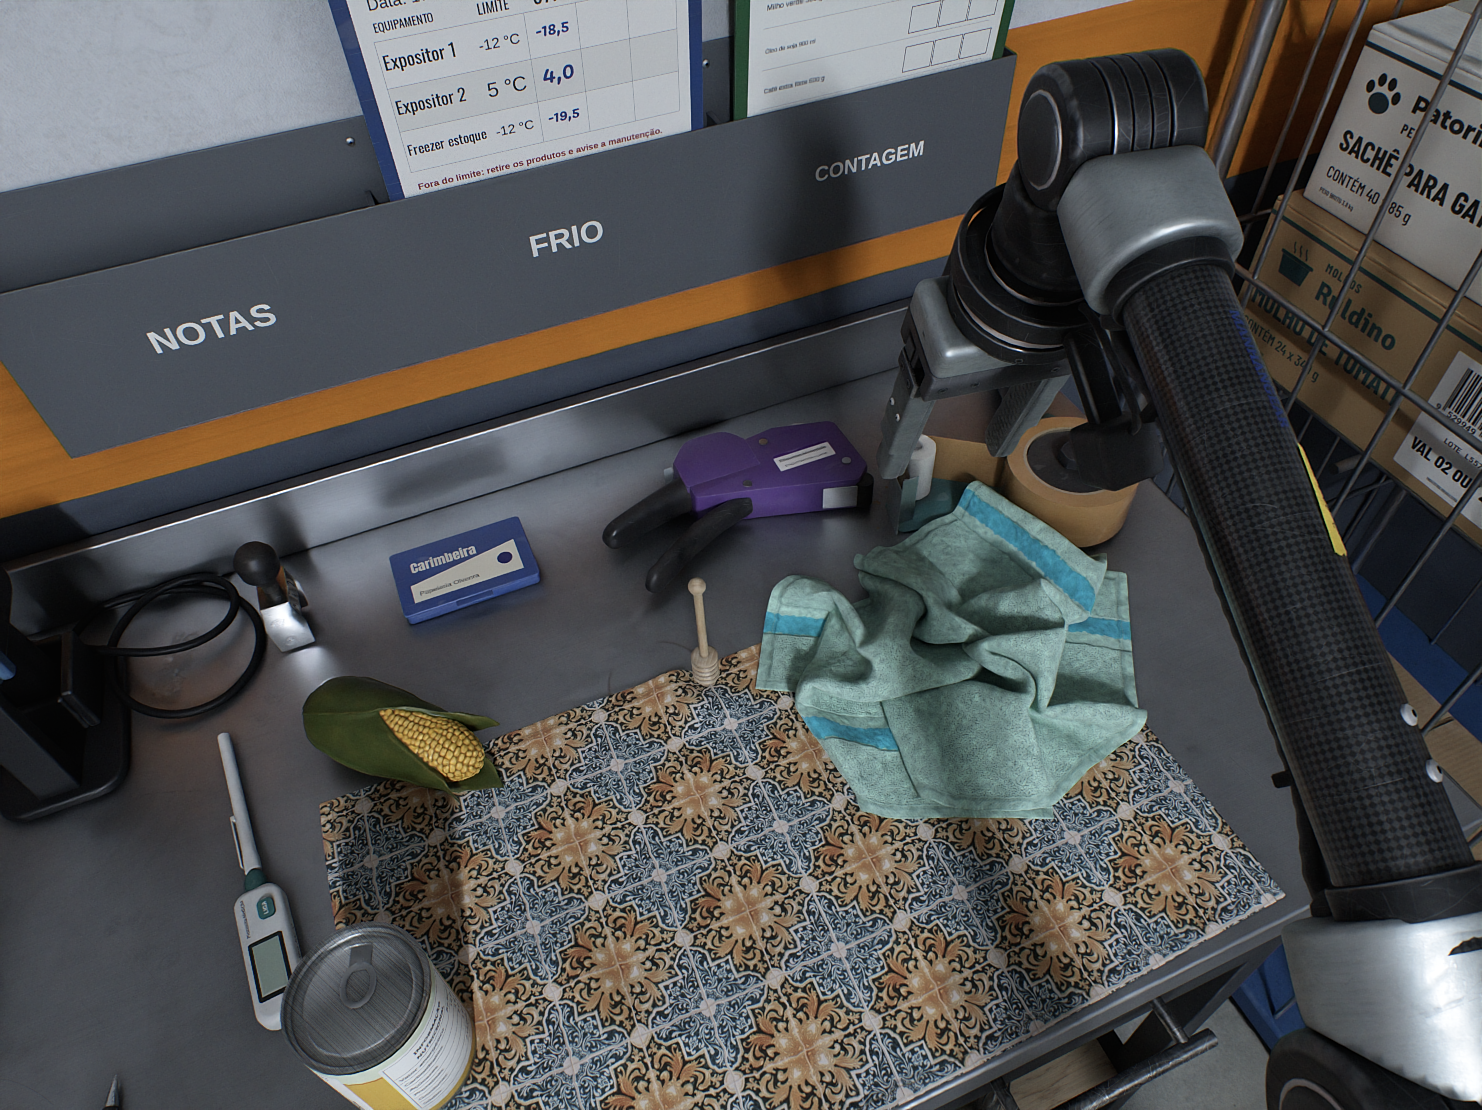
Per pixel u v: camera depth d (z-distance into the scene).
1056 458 0.845
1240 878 0.657
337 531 0.877
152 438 0.771
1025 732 0.694
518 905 0.662
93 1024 0.624
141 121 0.624
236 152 0.655
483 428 0.869
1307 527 0.270
